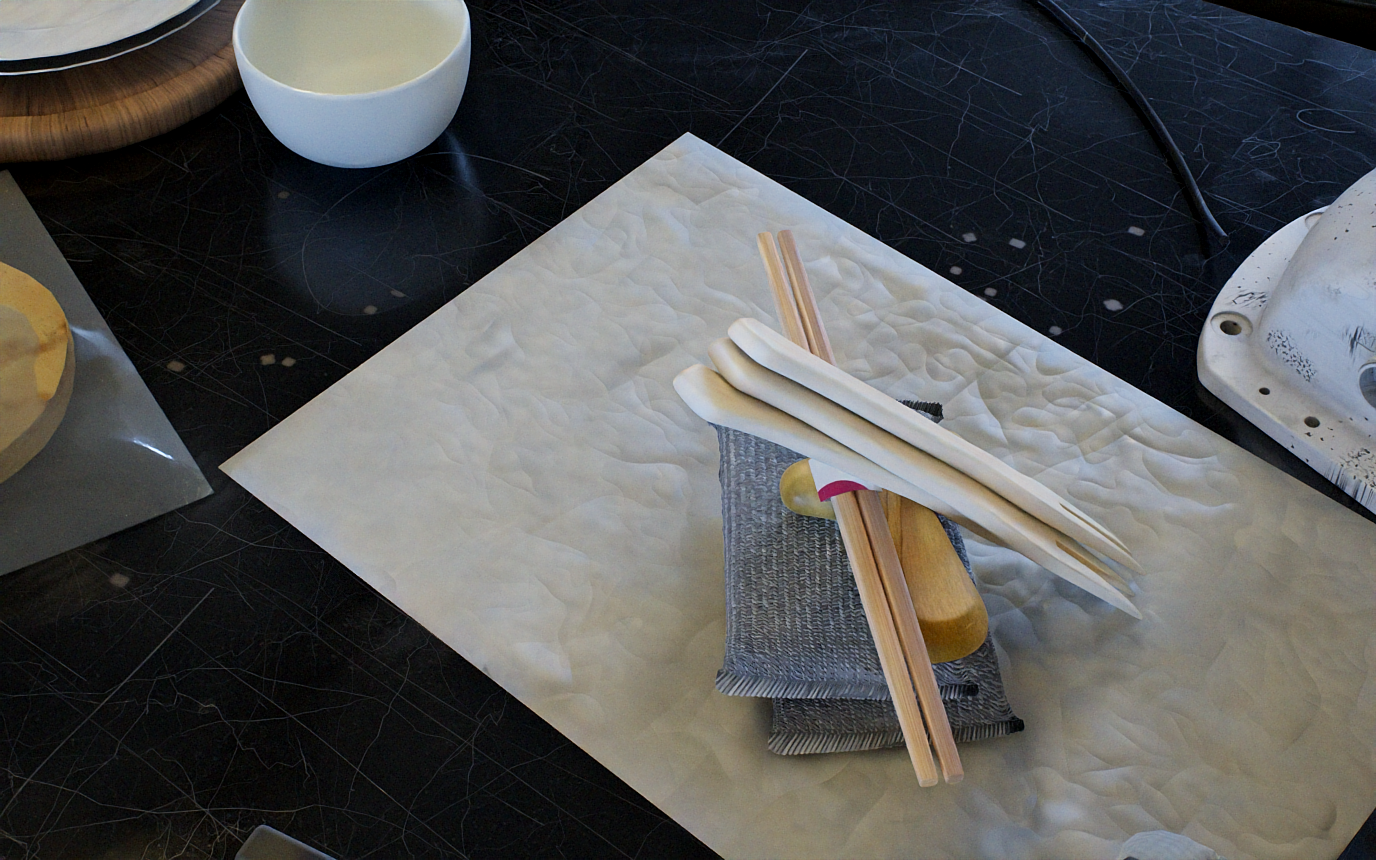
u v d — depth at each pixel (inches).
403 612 27.97
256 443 30.05
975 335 31.85
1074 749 26.59
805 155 34.82
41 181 34.04
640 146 34.91
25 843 25.40
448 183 34.17
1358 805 26.07
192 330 31.67
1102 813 25.93
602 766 26.31
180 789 25.97
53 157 34.14
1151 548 28.94
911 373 31.26
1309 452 29.98
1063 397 30.96
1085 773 26.34
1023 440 30.33
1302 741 26.73
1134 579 28.55
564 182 34.23
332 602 28.07
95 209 33.57
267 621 27.83
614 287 32.47
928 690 24.43
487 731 26.65
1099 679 27.36
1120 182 34.46
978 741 26.65
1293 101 36.06
